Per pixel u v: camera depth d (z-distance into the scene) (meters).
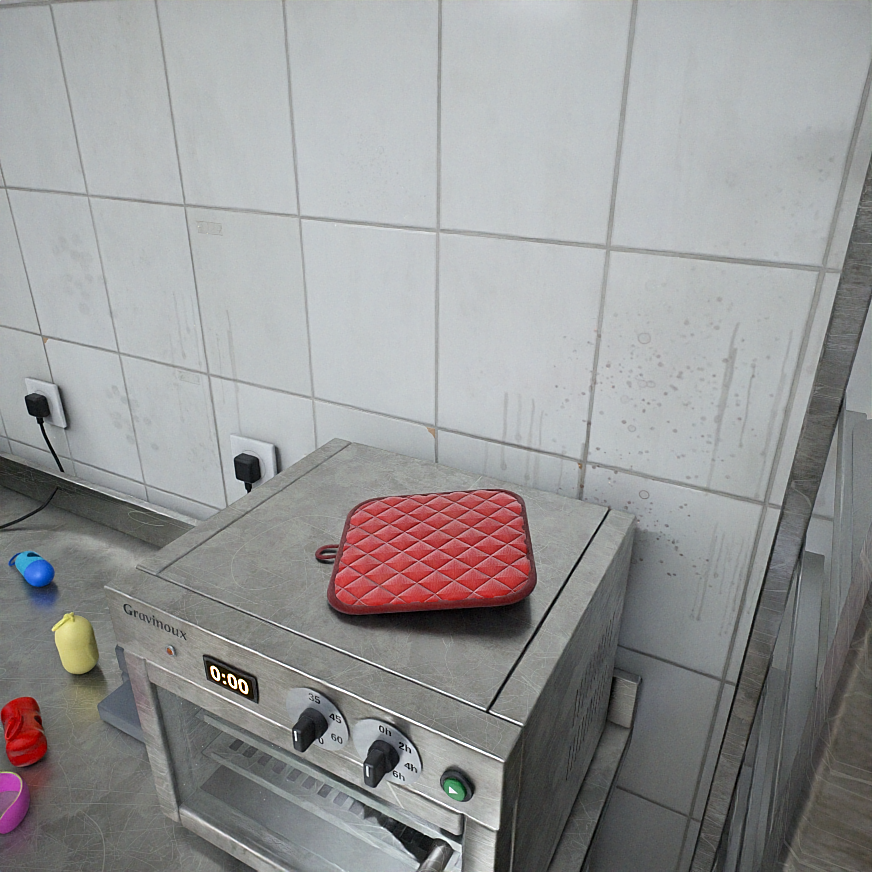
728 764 0.780
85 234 1.098
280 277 0.947
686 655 0.870
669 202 0.683
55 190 1.093
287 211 0.901
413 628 0.592
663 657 0.888
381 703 0.518
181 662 0.625
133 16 0.899
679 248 0.695
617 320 0.752
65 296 1.180
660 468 0.793
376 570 0.641
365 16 0.756
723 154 0.646
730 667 0.847
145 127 0.959
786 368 0.690
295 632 0.588
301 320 0.958
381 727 0.521
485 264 0.799
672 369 0.744
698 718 0.898
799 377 0.688
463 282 0.821
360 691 0.529
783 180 0.632
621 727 0.912
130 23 0.905
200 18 0.853
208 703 0.634
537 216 0.750
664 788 0.969
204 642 0.595
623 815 1.025
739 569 0.794
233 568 0.665
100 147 1.013
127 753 0.868
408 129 0.781
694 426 0.756
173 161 0.958
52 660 1.010
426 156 0.783
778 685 0.708
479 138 0.748
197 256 1.004
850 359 0.571
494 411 0.868
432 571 0.631
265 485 0.808
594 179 0.708
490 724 0.502
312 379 0.989
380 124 0.795
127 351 1.158
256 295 0.979
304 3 0.783
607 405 0.794
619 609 0.790
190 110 0.912
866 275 0.544
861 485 0.479
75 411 1.295
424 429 0.929
